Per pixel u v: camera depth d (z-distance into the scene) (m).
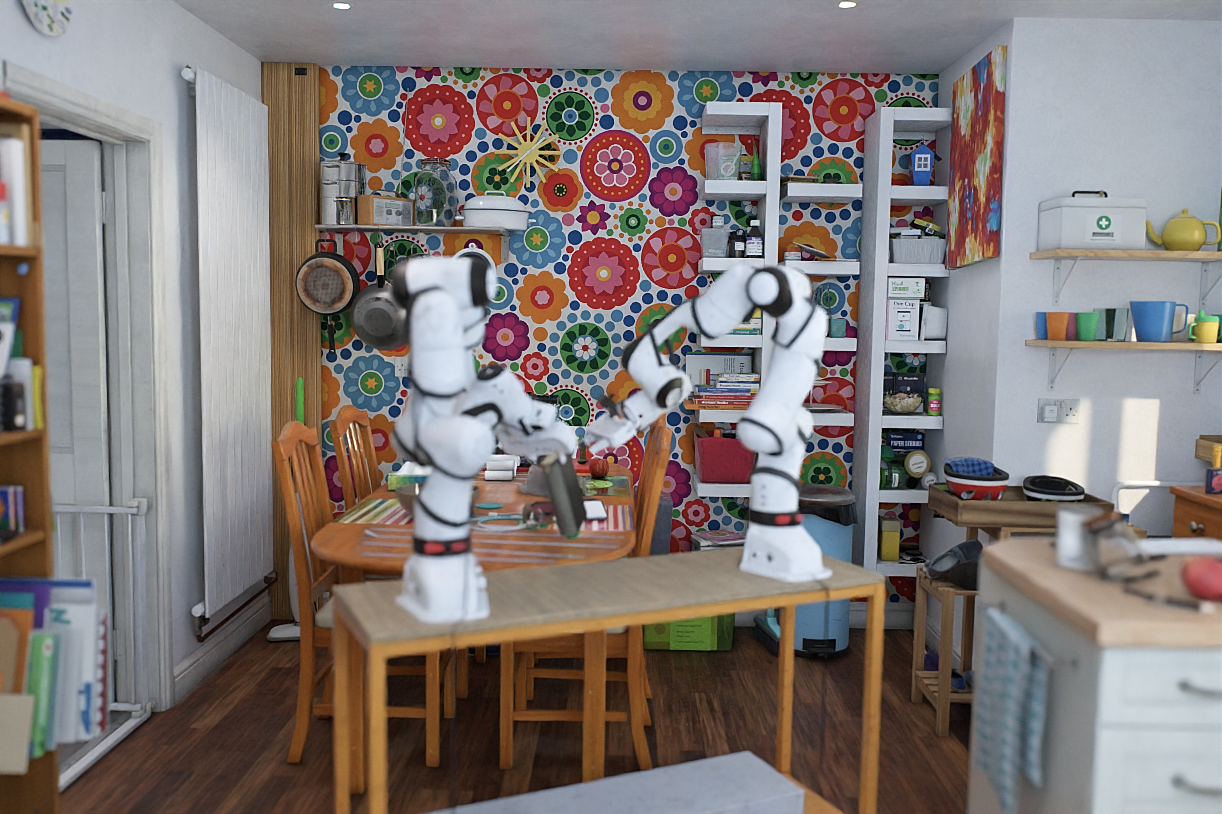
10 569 2.286
